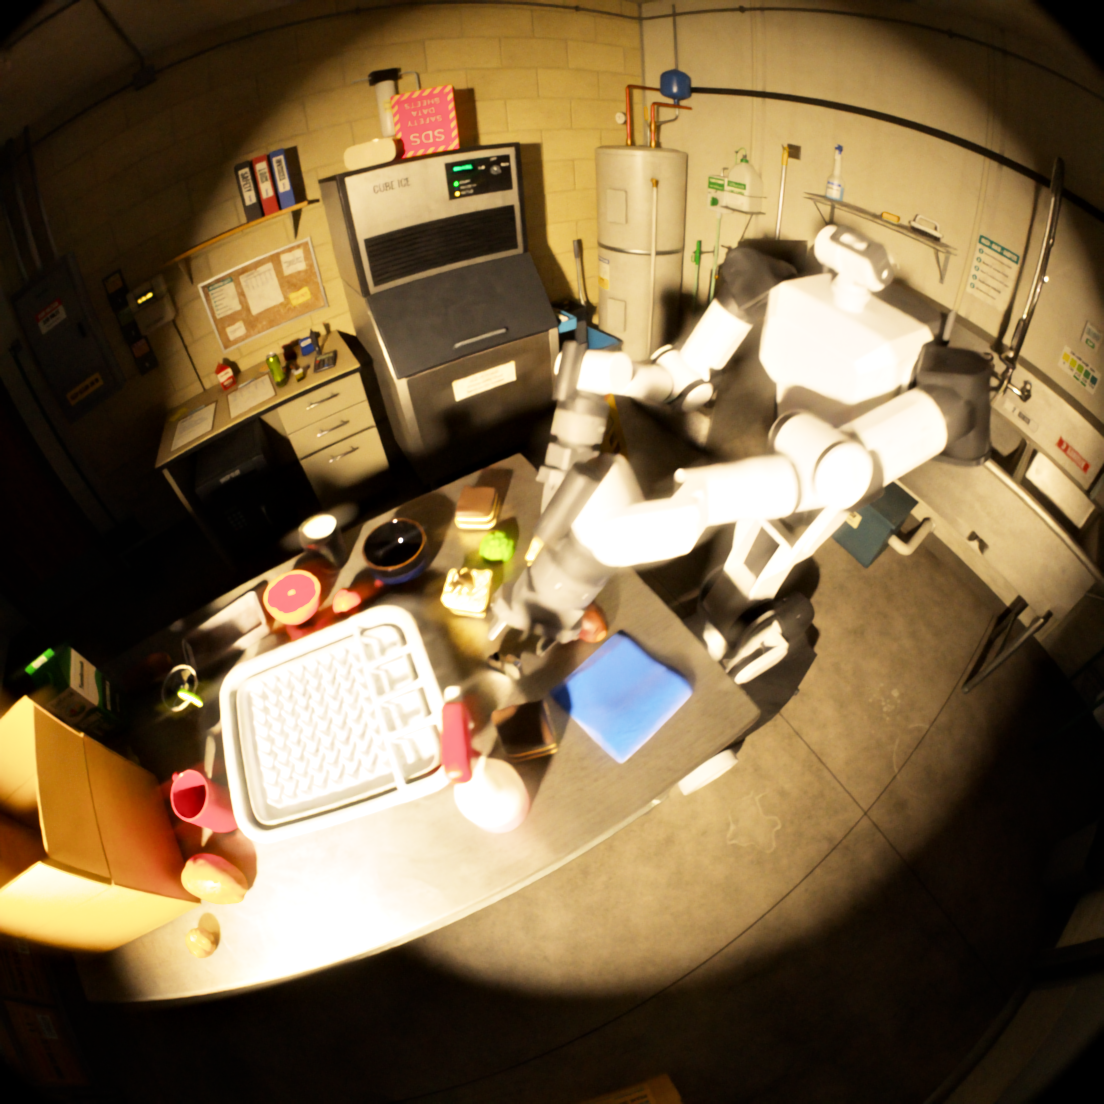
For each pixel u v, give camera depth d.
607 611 0.799
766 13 0.953
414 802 0.605
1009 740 1.211
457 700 0.421
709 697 0.683
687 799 1.360
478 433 2.156
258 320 1.879
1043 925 0.597
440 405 1.949
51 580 1.832
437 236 1.617
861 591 1.808
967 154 0.776
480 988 0.987
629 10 1.397
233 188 1.371
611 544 0.478
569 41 1.498
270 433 2.268
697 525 0.475
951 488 1.201
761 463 0.491
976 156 0.746
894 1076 0.463
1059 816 0.886
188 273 1.503
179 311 1.603
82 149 0.725
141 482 1.980
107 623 1.928
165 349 1.671
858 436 0.466
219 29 0.706
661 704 0.660
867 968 0.834
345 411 1.929
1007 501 1.000
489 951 1.073
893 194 1.210
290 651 0.695
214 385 1.943
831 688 1.544
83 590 2.033
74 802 0.341
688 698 0.685
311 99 1.250
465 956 1.061
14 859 0.293
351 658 0.692
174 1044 0.610
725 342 0.808
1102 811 0.751
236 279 1.676
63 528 1.757
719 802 1.338
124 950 0.361
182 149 1.080
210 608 0.848
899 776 1.266
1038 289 0.801
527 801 0.575
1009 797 1.056
